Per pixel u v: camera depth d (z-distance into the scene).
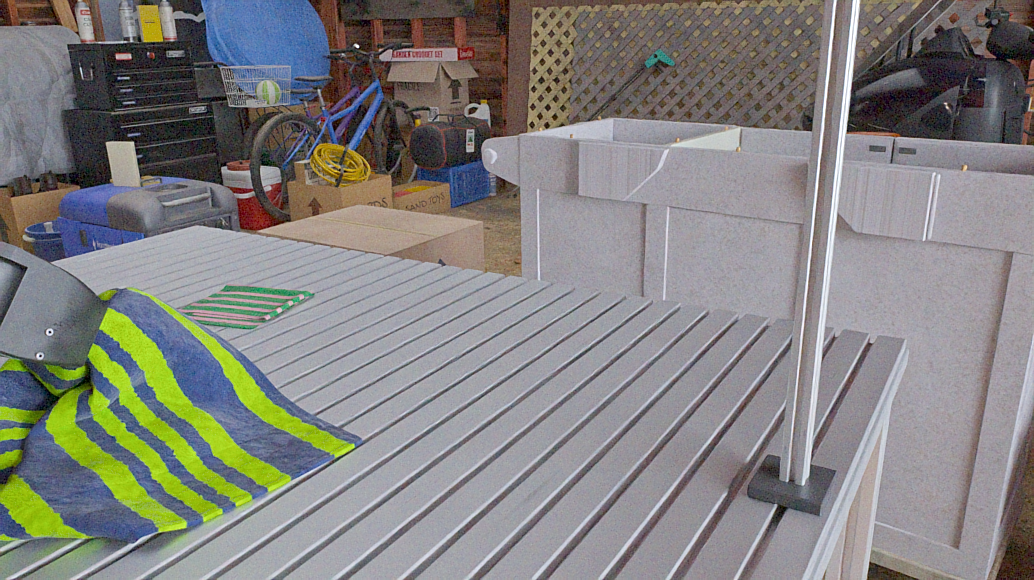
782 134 1.910
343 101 5.723
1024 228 1.323
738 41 4.713
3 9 4.608
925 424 1.513
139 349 0.759
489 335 1.035
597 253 1.878
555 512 0.658
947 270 1.418
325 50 5.959
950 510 1.526
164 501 0.675
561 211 1.911
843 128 0.583
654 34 4.979
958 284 1.413
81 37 4.122
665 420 0.805
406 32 6.332
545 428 0.794
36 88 4.175
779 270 1.612
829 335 1.011
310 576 0.588
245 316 1.108
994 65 2.899
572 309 1.130
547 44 5.398
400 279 1.269
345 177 4.554
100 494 0.666
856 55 4.395
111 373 0.739
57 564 0.607
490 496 0.682
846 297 1.542
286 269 1.334
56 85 4.256
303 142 4.948
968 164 1.684
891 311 1.497
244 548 0.621
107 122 4.035
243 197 4.702
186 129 4.371
